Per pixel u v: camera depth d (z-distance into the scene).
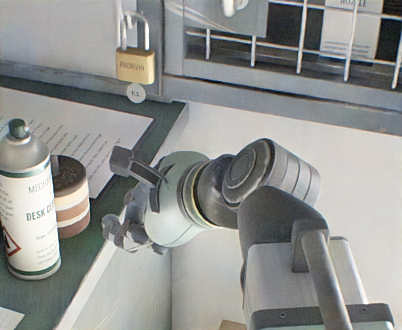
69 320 1.132
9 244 1.130
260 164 0.719
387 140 1.404
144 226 0.863
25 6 1.446
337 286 0.571
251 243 0.652
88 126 1.402
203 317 1.764
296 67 1.018
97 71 1.482
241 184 0.726
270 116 1.439
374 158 1.431
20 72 1.504
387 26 1.116
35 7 1.442
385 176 1.445
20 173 1.050
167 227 0.838
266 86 1.024
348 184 1.475
